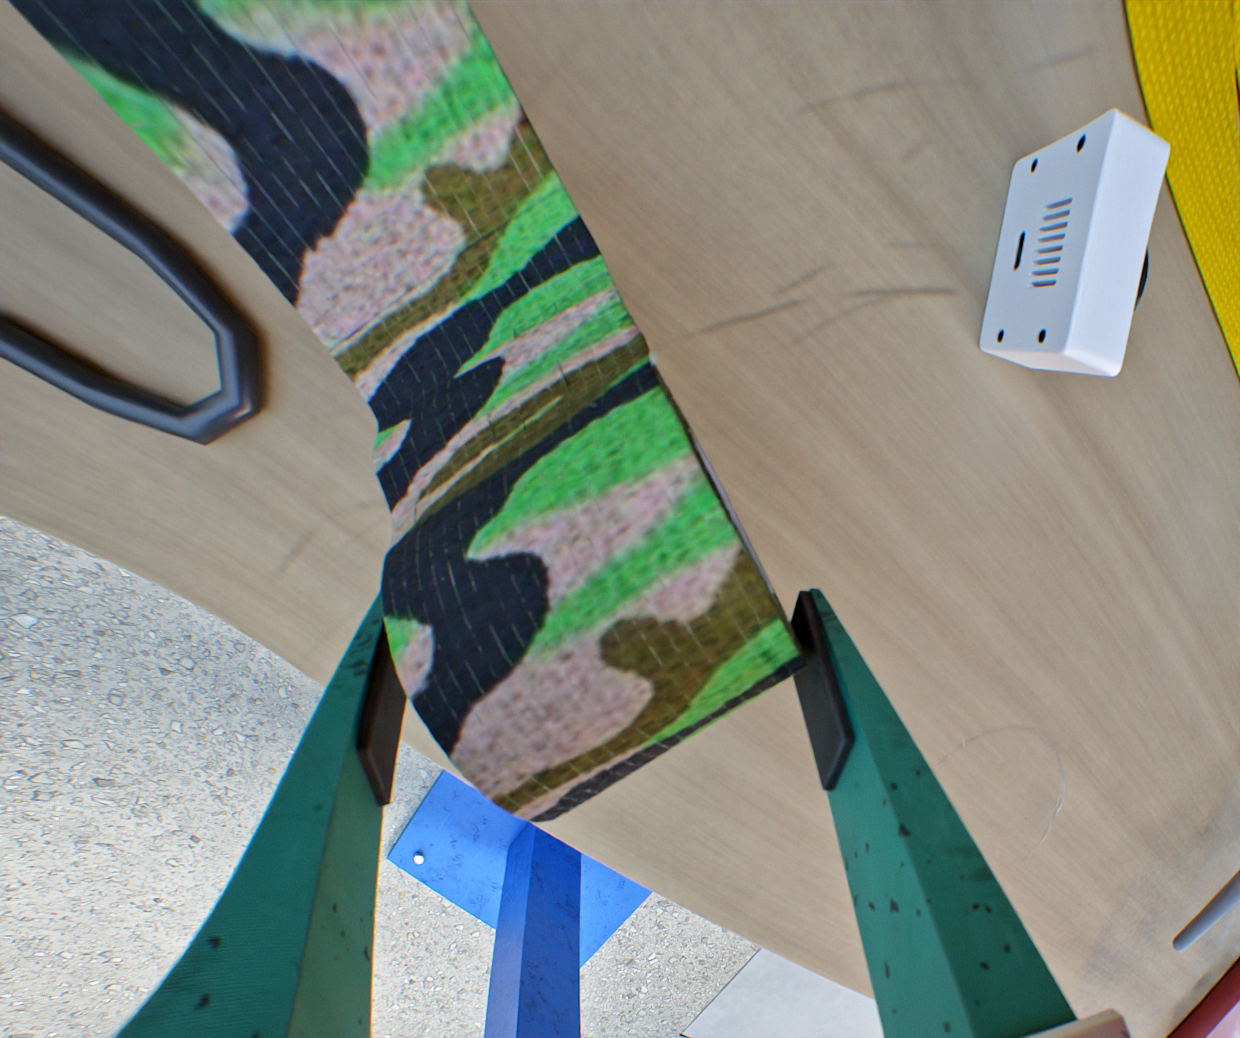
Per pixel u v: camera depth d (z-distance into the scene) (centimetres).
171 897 95.8
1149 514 20.4
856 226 14.3
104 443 11.7
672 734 9.8
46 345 10.8
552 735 8.6
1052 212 12.9
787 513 17.3
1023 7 12.8
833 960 25.2
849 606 19.0
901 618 19.6
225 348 11.0
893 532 18.3
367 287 8.7
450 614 7.9
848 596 18.8
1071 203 12.2
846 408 16.4
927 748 22.0
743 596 8.3
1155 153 11.3
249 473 12.5
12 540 71.1
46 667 77.2
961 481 18.2
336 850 6.6
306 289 8.5
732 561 8.1
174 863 93.4
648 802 19.9
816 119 12.8
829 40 12.1
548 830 19.3
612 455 7.8
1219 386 19.0
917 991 8.3
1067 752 24.0
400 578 8.1
